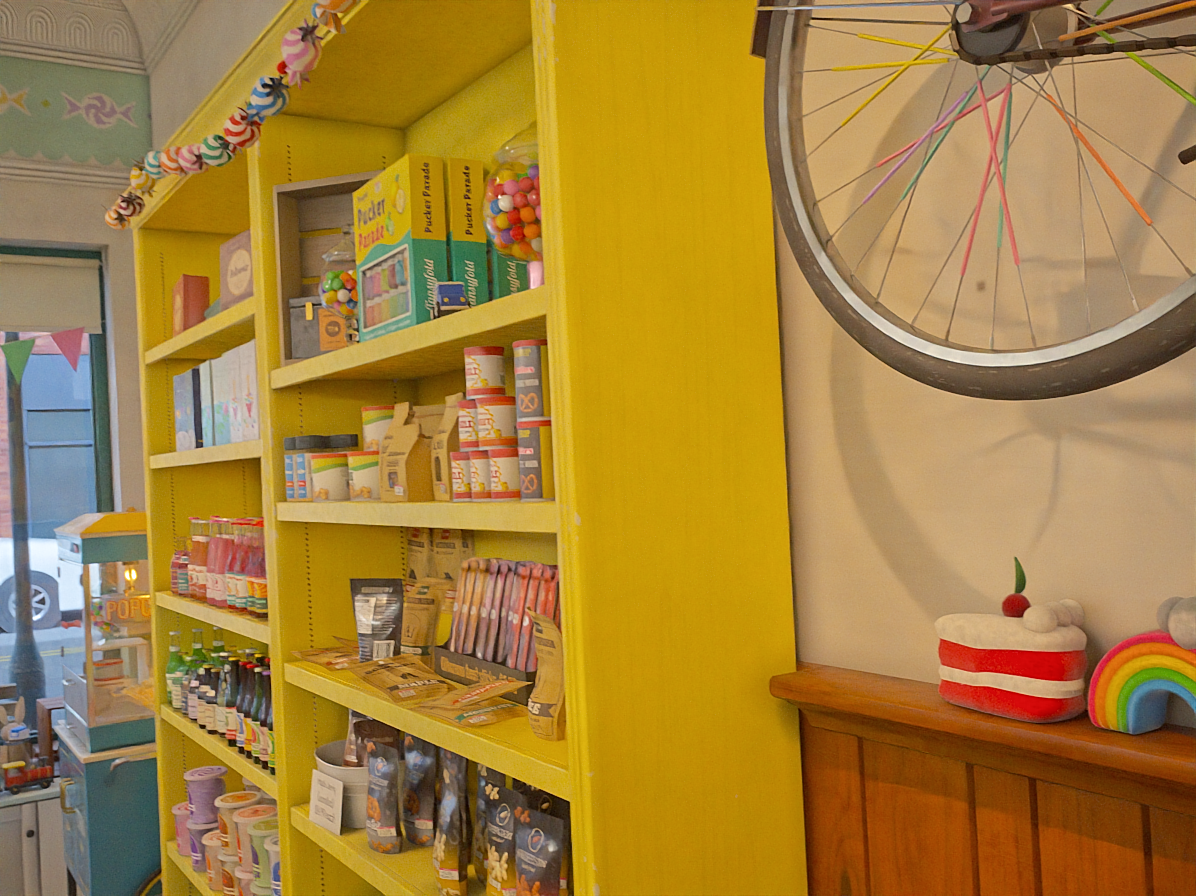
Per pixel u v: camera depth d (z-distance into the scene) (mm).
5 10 4765
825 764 1613
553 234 1468
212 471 3696
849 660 1598
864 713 1424
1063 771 1260
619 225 1498
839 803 1593
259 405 2565
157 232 3630
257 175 2517
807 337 1646
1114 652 1173
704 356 1569
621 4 1513
